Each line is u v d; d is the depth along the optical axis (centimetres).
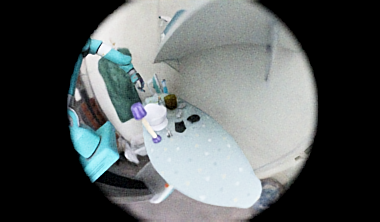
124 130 74.0
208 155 17.8
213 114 37.4
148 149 19.2
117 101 52.6
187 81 45.2
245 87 18.3
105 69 28.0
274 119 12.0
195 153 18.8
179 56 35.0
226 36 10.1
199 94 40.6
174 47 18.5
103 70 26.3
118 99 53.7
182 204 25.8
